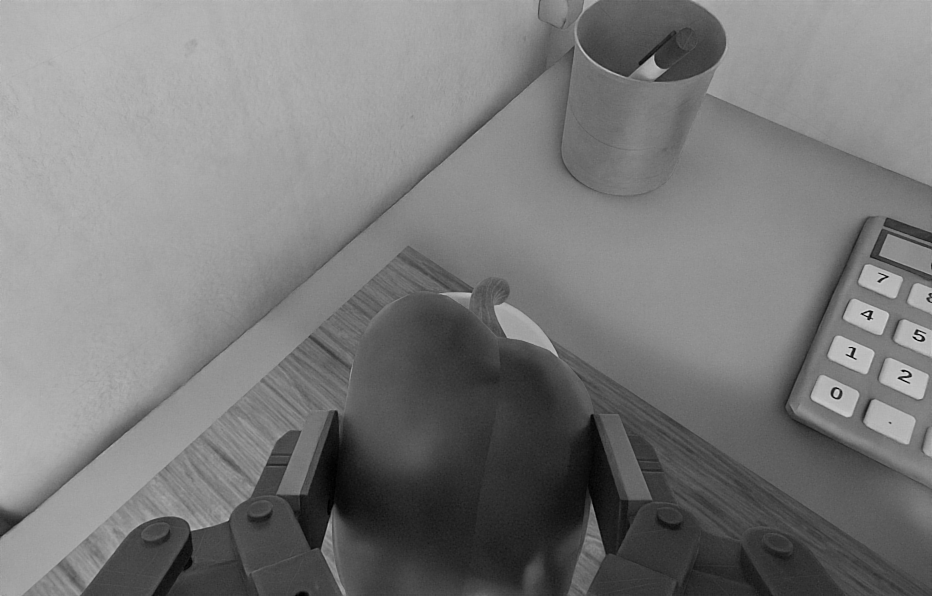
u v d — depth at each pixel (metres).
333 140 0.417
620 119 0.398
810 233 0.429
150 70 0.299
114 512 0.333
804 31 0.446
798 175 0.457
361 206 0.478
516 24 0.520
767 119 0.488
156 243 0.350
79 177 0.299
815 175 0.457
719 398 0.365
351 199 0.464
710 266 0.415
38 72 0.264
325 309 0.398
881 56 0.429
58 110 0.277
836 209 0.440
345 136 0.424
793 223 0.434
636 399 0.364
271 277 0.439
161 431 0.355
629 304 0.399
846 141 0.473
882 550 0.324
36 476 0.372
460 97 0.509
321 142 0.409
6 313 0.306
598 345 0.384
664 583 0.122
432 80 0.468
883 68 0.432
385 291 0.404
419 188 0.453
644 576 0.123
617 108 0.393
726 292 0.404
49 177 0.288
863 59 0.435
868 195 0.447
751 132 0.481
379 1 0.388
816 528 0.328
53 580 0.316
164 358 0.400
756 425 0.357
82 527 0.329
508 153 0.471
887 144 0.458
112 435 0.401
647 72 0.368
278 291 0.453
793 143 0.474
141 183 0.324
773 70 0.473
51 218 0.299
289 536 0.140
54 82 0.271
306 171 0.412
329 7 0.360
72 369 0.351
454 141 0.535
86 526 0.329
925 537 0.328
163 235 0.351
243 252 0.405
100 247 0.325
